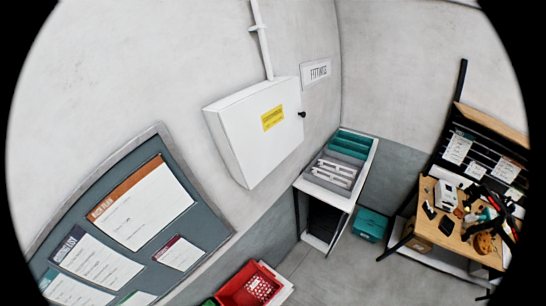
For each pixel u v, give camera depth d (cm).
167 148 35.9
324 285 122.1
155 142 33.2
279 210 101.4
